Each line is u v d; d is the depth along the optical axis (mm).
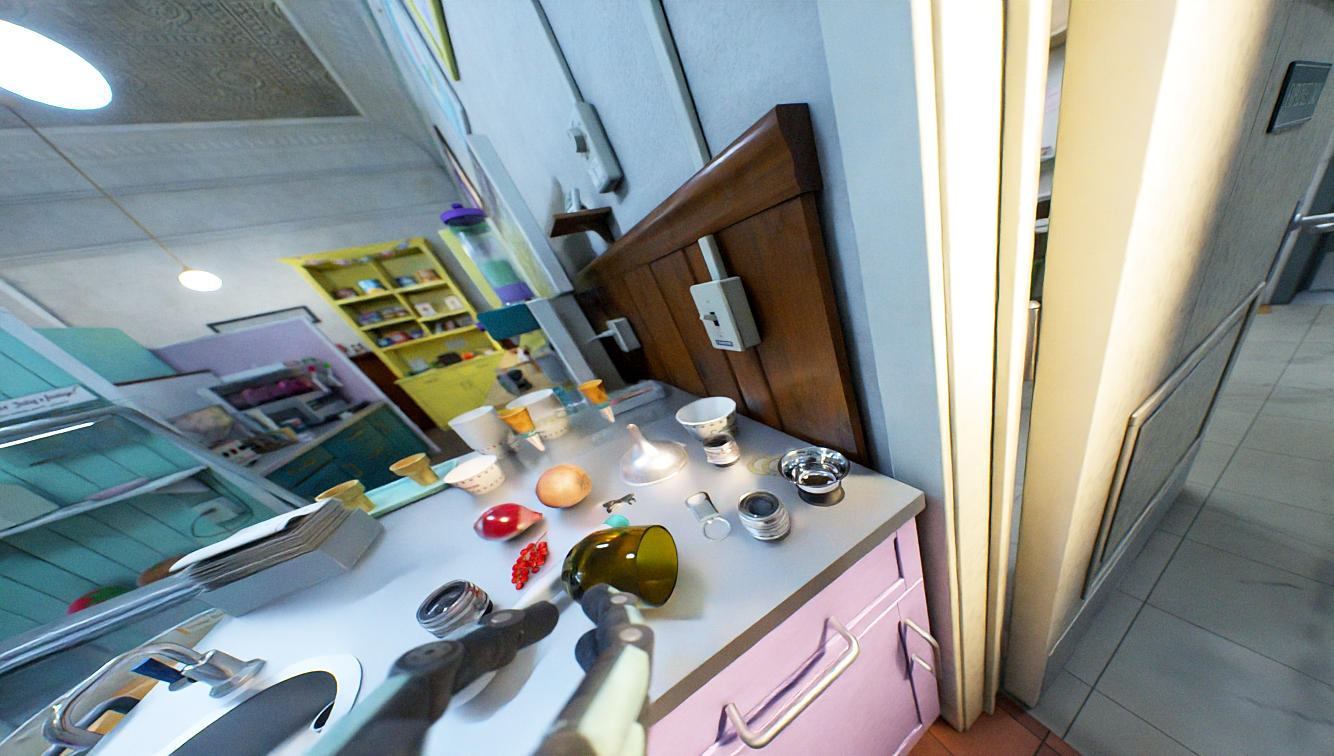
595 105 477
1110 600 779
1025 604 507
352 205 3321
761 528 303
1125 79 204
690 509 387
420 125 2847
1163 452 569
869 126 206
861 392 365
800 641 320
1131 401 367
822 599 320
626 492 458
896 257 237
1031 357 317
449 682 144
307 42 2167
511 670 262
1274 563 769
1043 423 347
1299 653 630
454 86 1112
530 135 772
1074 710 632
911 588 406
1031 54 188
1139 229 238
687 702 254
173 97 2312
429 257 3397
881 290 261
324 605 390
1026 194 224
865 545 300
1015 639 569
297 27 2055
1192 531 876
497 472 575
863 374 348
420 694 128
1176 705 607
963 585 407
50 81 1047
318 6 1939
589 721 102
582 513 437
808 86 237
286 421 2219
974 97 192
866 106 202
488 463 609
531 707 233
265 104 2564
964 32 176
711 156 350
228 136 2740
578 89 490
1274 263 642
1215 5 201
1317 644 635
